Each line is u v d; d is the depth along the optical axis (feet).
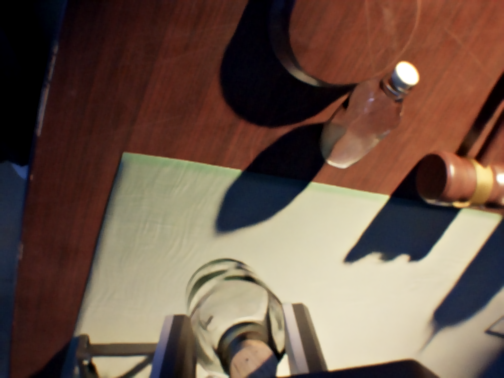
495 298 2.335
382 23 1.065
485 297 2.289
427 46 1.231
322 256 1.706
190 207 1.406
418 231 1.753
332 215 1.575
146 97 1.145
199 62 1.119
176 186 1.343
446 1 1.150
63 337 1.683
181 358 0.494
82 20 0.983
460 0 1.156
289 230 1.573
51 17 3.315
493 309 2.420
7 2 2.700
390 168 1.501
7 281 4.950
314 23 1.030
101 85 1.095
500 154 1.592
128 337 1.762
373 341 2.256
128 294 1.597
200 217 1.442
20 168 3.389
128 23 1.015
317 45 1.068
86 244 1.409
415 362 0.378
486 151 1.429
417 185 1.512
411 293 2.043
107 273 1.507
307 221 1.565
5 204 4.294
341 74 1.134
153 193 1.340
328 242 1.662
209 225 1.472
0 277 4.887
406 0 1.038
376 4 1.030
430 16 1.171
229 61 1.136
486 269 2.096
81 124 1.148
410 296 2.058
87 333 1.692
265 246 1.596
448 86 1.338
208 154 1.301
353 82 1.157
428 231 1.770
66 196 1.277
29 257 1.389
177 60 1.102
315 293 1.850
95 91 1.101
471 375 3.071
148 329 1.755
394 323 2.189
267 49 1.137
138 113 1.169
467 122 1.451
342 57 1.103
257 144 1.318
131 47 1.053
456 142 1.497
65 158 1.199
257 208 1.473
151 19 1.022
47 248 1.383
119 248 1.447
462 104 1.396
